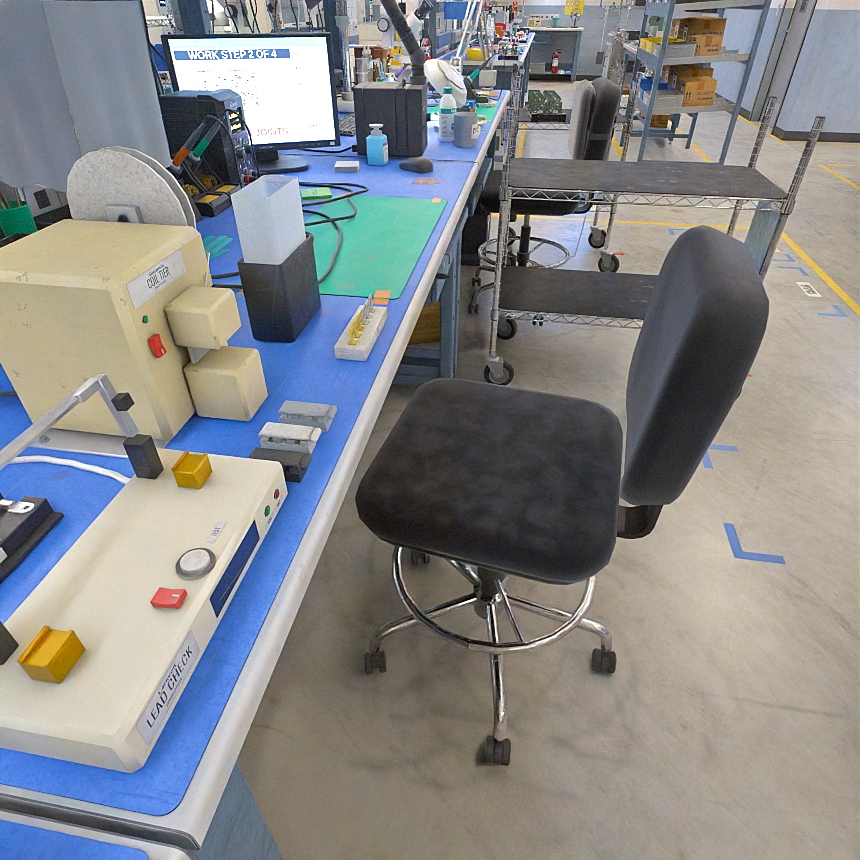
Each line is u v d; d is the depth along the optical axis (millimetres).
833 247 3675
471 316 2865
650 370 927
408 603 1174
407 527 936
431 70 2261
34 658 362
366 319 859
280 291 789
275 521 552
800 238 3814
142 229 640
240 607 474
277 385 747
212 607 439
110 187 653
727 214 4241
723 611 1481
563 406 1190
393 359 811
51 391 618
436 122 2365
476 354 2557
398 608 1488
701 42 4582
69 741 348
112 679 371
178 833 348
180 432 665
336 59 3069
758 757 1195
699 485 1867
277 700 1292
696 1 4405
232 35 1491
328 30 3058
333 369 780
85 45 700
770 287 3160
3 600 479
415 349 2340
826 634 1428
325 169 1704
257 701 432
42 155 731
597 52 10899
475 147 1962
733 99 8263
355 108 1758
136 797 361
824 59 6009
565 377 2402
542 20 10846
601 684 1323
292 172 1673
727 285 681
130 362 574
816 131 1629
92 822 365
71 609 414
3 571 496
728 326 650
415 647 1398
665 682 1327
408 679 1332
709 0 4389
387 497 969
